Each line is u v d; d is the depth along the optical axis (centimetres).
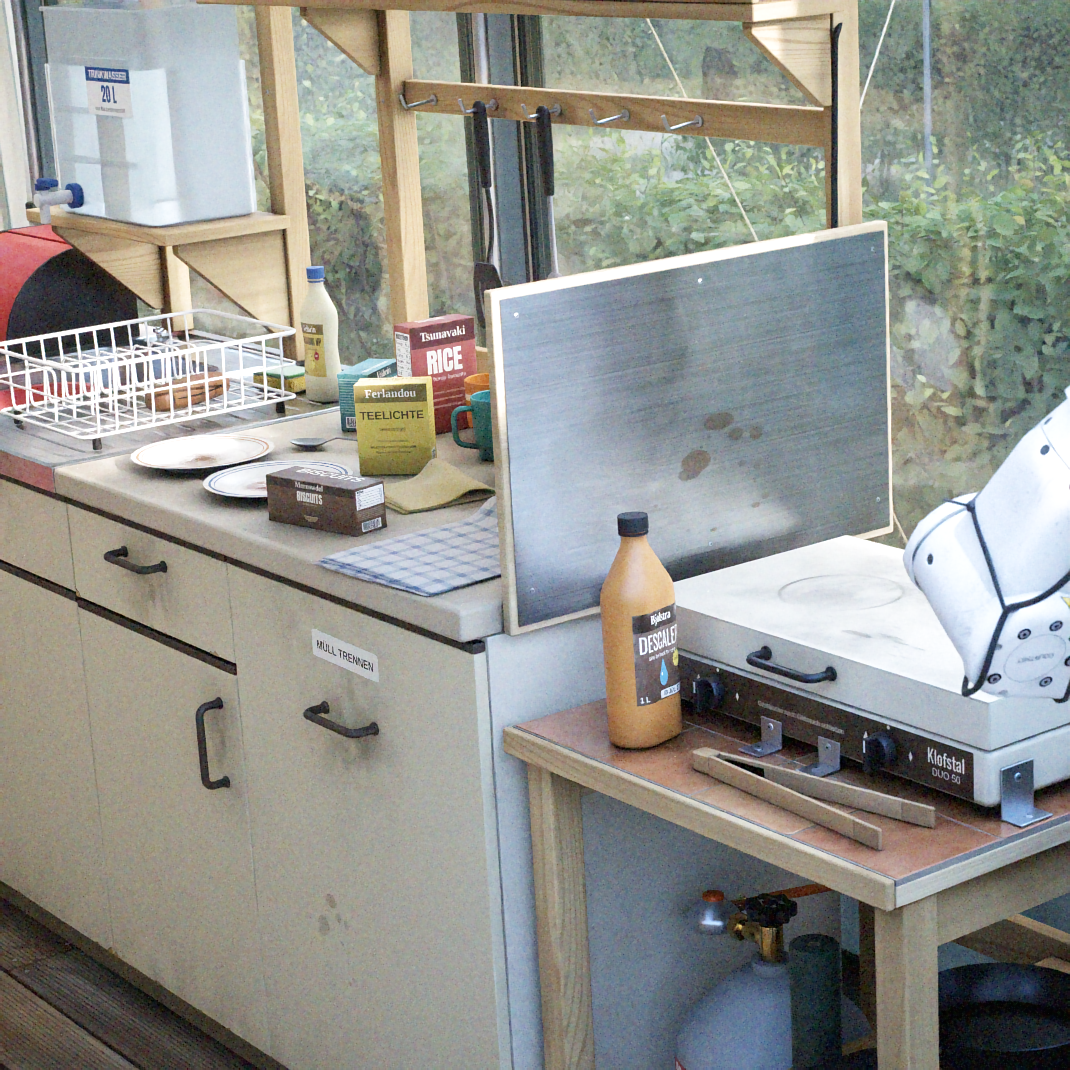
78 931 406.6
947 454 615.8
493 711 286.6
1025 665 174.3
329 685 311.3
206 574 331.4
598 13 313.5
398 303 389.5
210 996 356.0
